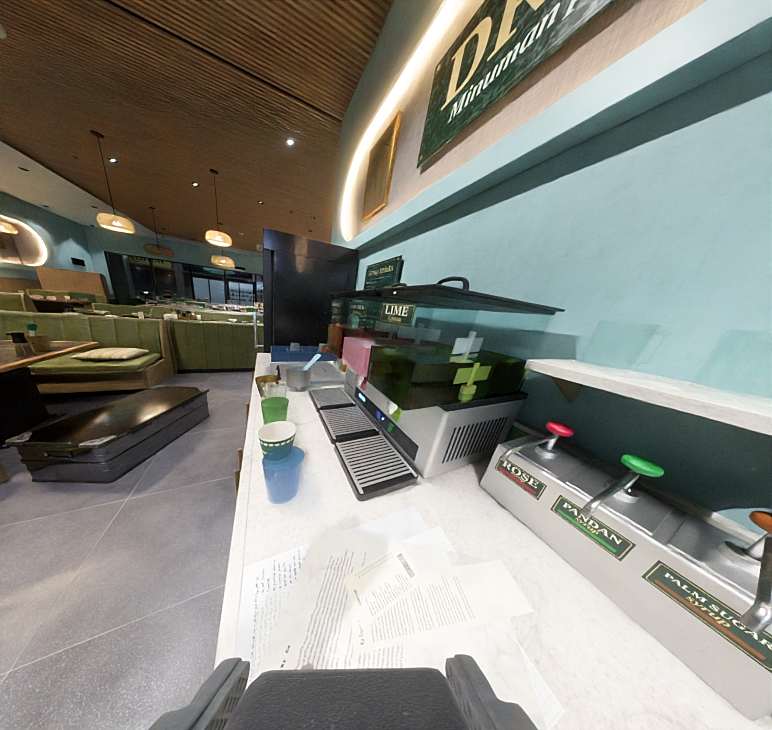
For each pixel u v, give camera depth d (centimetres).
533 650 26.6
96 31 147.4
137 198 427.1
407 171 107.3
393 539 37.7
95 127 240.5
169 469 130.3
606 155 45.3
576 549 35.8
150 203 444.8
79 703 55.6
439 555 35.8
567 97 46.1
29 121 242.0
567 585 33.7
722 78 33.8
